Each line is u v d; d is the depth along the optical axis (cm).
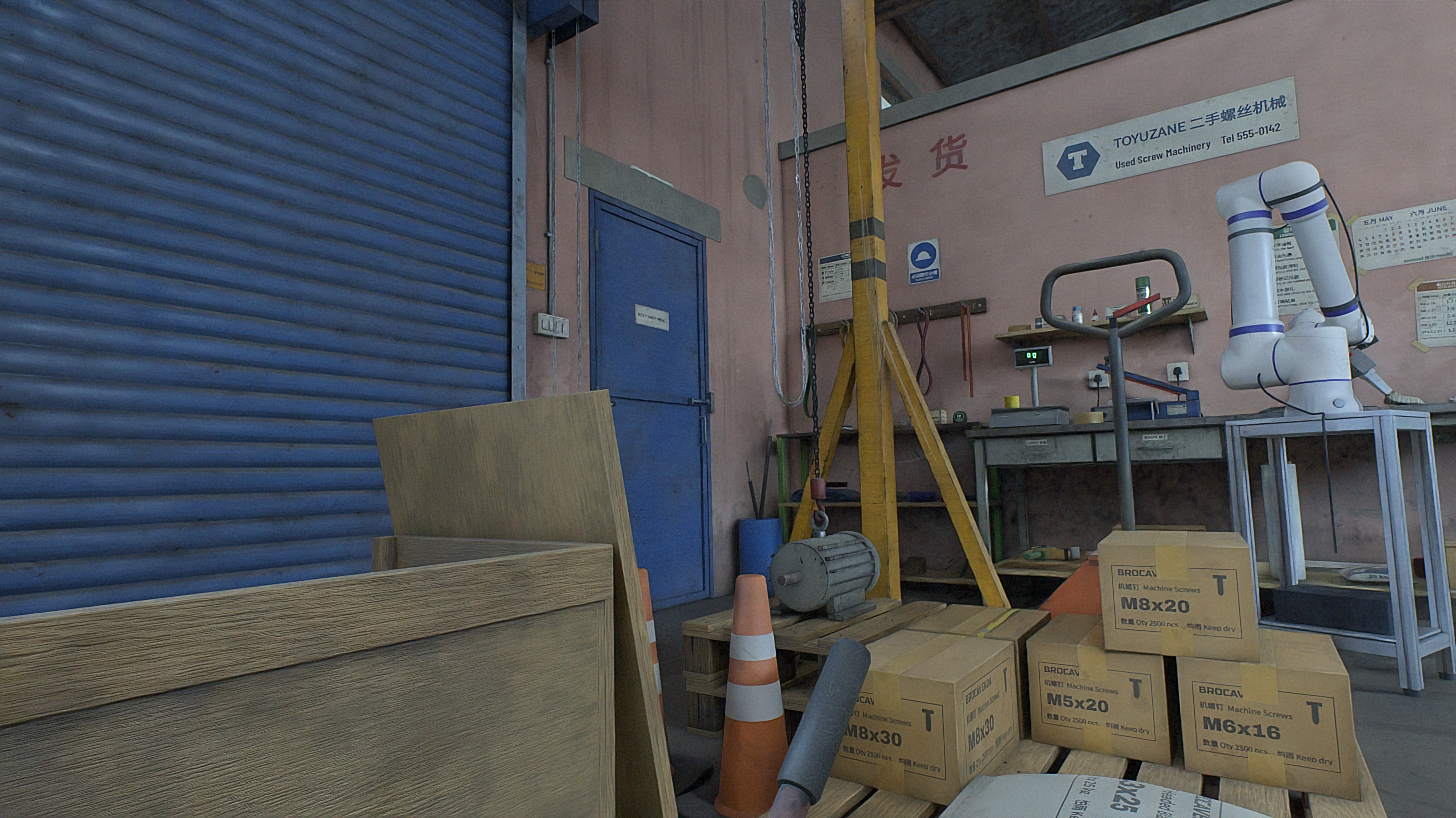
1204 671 123.7
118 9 196.3
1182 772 123.9
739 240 451.1
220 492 208.4
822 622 188.3
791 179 494.6
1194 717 124.1
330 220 238.7
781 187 498.7
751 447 445.3
